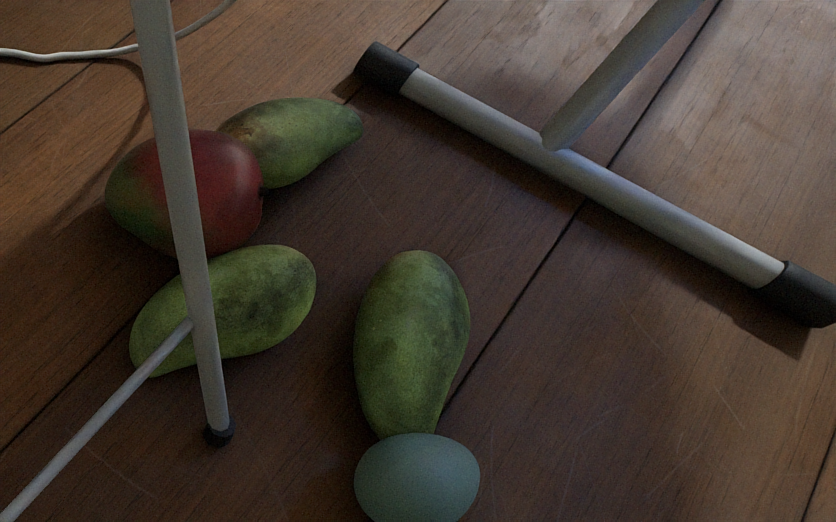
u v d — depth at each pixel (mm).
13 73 617
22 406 458
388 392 422
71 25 650
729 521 420
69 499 427
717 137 579
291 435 448
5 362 474
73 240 525
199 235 308
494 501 426
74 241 525
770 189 551
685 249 510
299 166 511
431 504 373
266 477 434
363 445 444
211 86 609
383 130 583
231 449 443
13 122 588
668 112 594
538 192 549
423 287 437
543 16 657
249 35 643
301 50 633
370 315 446
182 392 463
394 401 421
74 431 449
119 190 487
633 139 578
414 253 460
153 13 231
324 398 461
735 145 574
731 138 578
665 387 465
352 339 483
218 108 596
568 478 434
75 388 464
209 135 465
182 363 450
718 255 496
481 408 457
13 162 565
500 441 446
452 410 456
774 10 662
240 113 524
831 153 570
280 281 441
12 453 441
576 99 528
